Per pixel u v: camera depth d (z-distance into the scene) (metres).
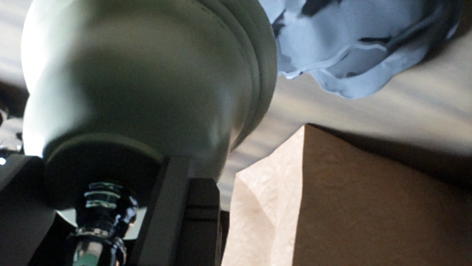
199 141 0.100
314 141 0.343
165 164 0.085
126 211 0.089
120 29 0.106
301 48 0.228
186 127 0.097
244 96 0.134
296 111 0.334
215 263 0.065
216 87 0.111
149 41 0.104
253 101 0.145
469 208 0.390
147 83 0.094
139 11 0.113
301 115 0.338
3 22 0.301
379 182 0.355
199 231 0.070
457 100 0.277
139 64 0.096
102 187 0.090
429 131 0.320
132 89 0.092
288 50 0.240
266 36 0.141
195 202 0.079
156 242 0.062
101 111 0.090
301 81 0.297
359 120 0.327
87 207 0.086
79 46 0.102
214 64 0.117
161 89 0.095
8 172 0.083
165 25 0.112
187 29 0.115
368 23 0.196
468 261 0.360
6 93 0.409
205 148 0.101
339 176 0.341
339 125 0.340
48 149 0.094
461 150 0.335
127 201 0.090
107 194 0.088
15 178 0.083
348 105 0.311
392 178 0.362
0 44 0.329
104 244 0.079
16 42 0.322
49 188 0.096
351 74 0.197
